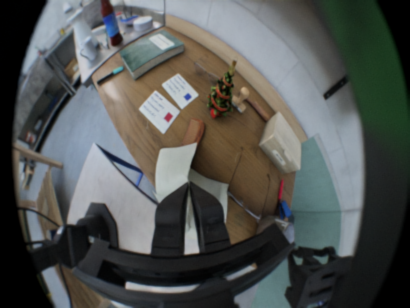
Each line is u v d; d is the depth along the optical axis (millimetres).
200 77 346
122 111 227
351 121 157
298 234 655
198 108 302
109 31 210
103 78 215
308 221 624
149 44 292
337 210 376
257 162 310
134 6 363
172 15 366
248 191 273
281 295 411
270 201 284
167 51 306
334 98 189
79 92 779
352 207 246
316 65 191
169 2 314
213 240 53
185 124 275
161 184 184
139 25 335
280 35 223
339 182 302
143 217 260
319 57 168
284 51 249
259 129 355
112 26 205
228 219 236
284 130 275
